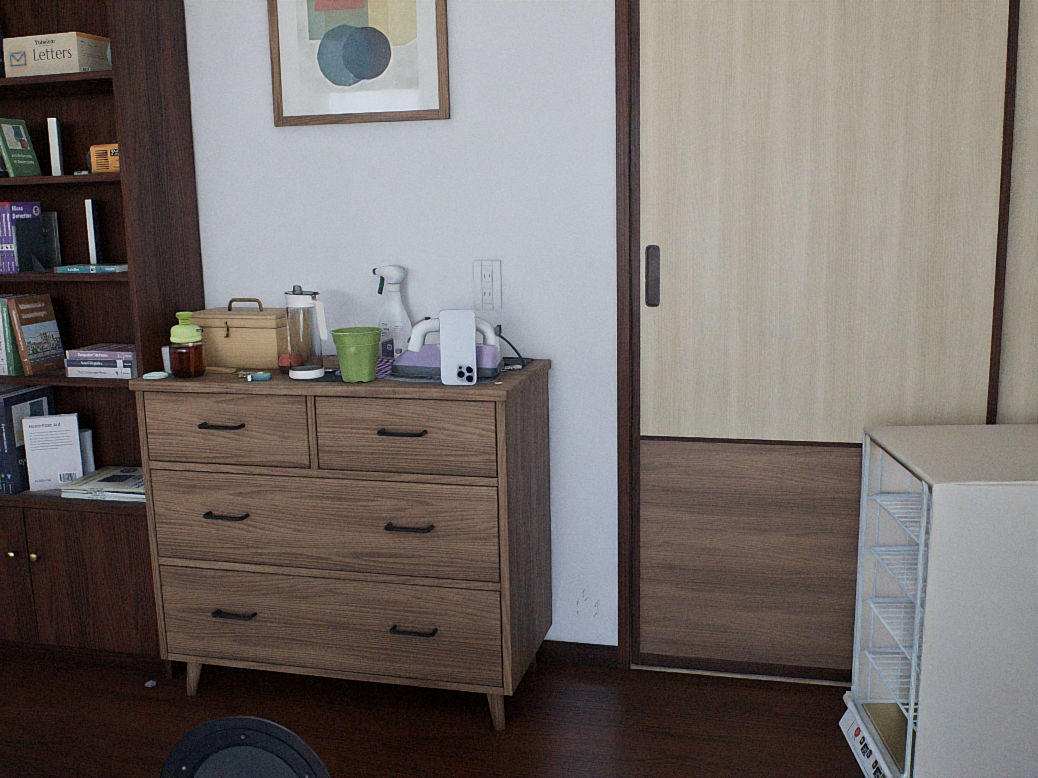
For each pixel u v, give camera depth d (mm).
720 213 2415
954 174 2276
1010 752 1814
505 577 2255
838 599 2517
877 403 2409
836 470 2460
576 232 2497
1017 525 1735
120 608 2656
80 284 2840
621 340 2508
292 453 2324
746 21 2321
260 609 2423
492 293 2570
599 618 2670
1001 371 2362
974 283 2308
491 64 2470
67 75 2416
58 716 2467
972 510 1734
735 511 2539
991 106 2231
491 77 2476
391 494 2283
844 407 2429
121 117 2393
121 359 2555
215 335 2525
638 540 2612
